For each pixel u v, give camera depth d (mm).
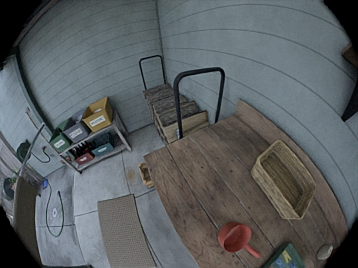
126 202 1036
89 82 999
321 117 178
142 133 1813
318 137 207
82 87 974
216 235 243
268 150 332
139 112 1706
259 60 352
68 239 459
